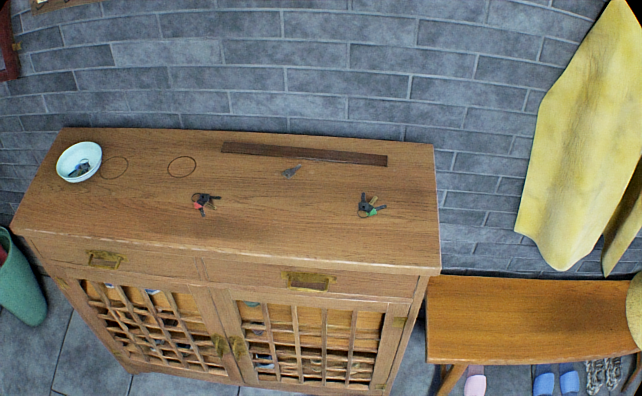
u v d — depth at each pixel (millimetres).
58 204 1100
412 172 1148
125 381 1769
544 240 1314
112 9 1023
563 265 1272
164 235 1039
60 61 1144
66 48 1115
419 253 1003
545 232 1304
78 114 1290
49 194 1122
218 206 1089
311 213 1074
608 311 1435
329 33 1042
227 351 1449
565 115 1097
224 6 1010
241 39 1079
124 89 1215
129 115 1279
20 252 1721
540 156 1217
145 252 1077
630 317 1392
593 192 1097
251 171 1156
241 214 1074
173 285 1176
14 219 1071
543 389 1666
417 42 1035
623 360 1731
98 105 1258
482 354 1380
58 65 1154
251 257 1014
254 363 1543
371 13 997
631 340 1347
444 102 1153
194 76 1165
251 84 1170
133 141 1234
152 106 1248
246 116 1252
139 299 1366
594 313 1437
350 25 1021
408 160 1173
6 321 1900
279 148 1195
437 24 992
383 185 1123
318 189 1117
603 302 1461
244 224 1057
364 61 1088
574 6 884
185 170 1162
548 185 1249
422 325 1929
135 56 1128
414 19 992
